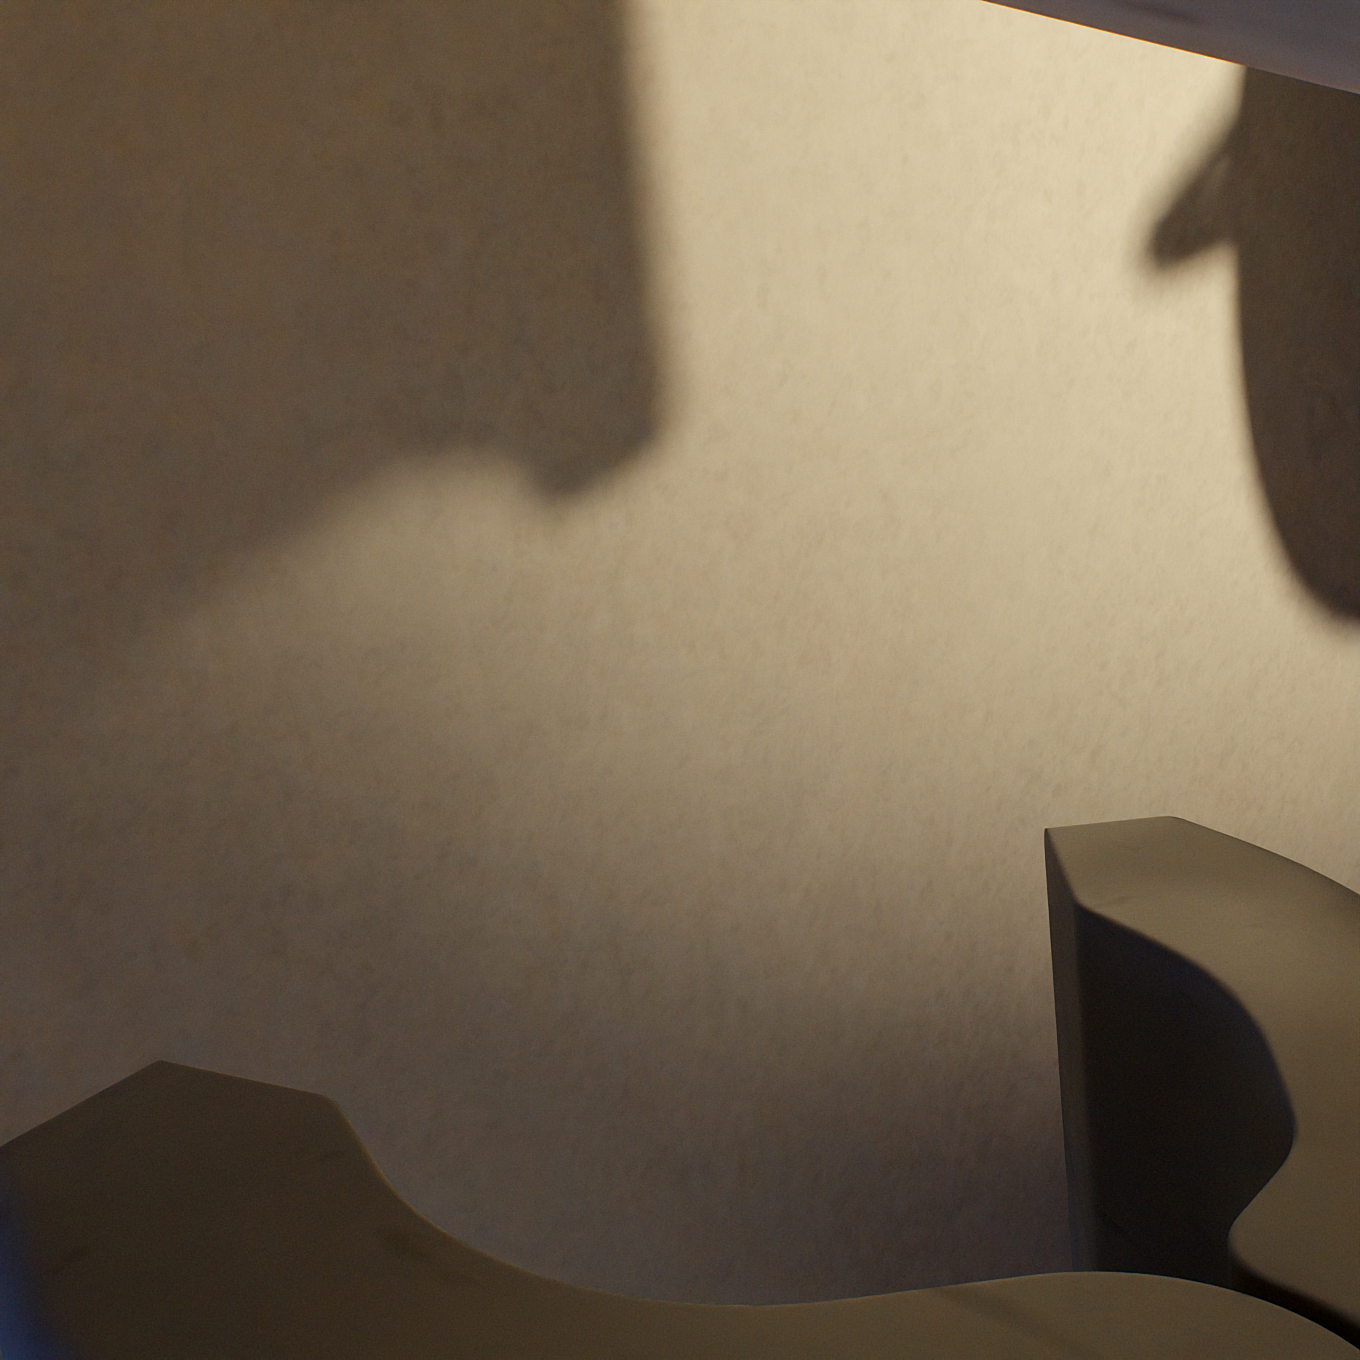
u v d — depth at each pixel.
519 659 0.356
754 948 0.415
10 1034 0.316
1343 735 0.532
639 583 0.368
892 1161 0.464
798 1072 0.434
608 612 0.366
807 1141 0.443
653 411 0.359
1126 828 0.228
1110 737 0.469
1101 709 0.464
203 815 0.326
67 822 0.311
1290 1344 0.149
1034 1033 0.484
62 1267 0.171
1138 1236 0.213
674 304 0.355
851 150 0.370
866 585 0.405
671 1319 0.154
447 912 0.362
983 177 0.393
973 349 0.405
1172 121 0.422
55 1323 0.163
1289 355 0.470
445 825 0.357
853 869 0.427
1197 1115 0.197
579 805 0.374
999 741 0.445
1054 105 0.399
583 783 0.374
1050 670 0.449
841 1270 0.464
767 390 0.374
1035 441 0.424
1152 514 0.455
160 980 0.330
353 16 0.303
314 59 0.301
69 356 0.291
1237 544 0.478
